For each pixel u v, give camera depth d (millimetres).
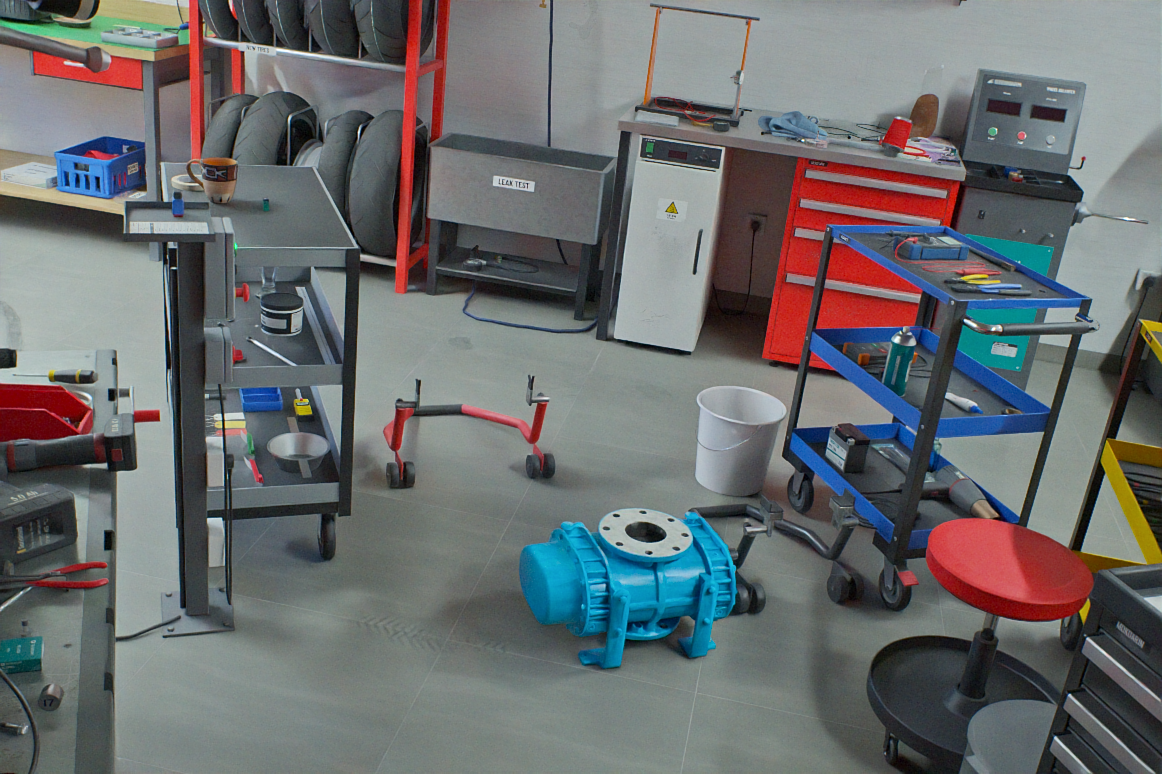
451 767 2470
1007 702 2235
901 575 3131
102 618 1675
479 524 3380
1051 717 2185
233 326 3151
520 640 2898
